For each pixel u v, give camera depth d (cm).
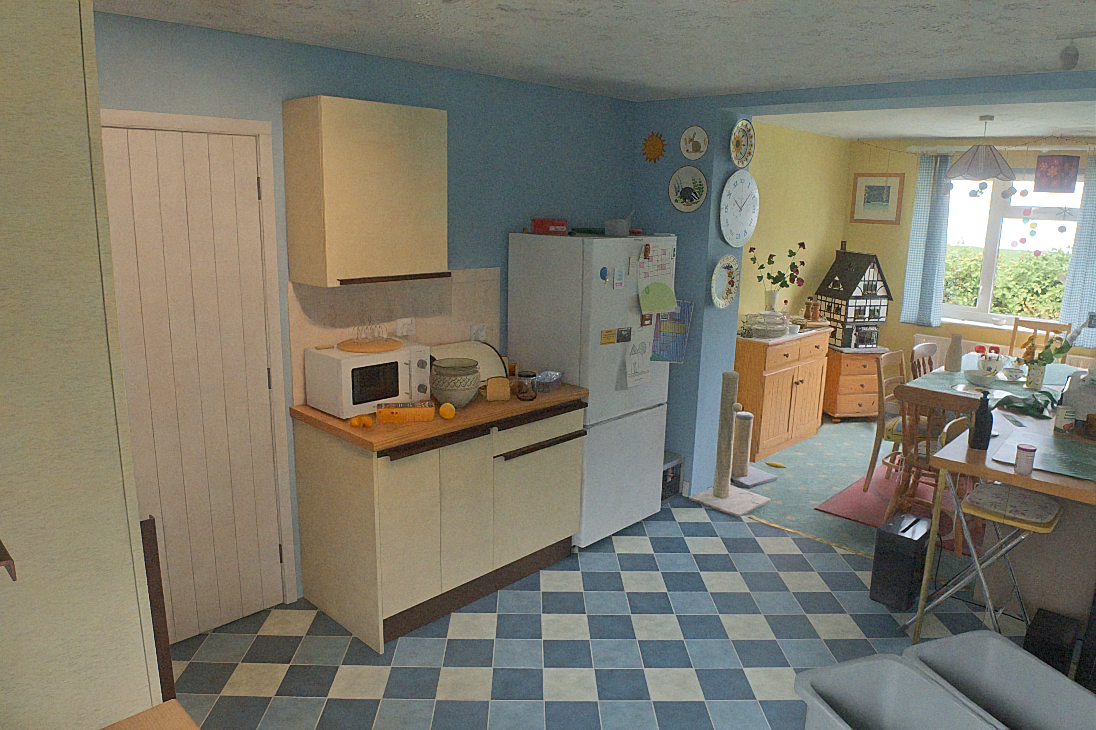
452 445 307.1
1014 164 575.2
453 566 319.0
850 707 154.5
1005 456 272.8
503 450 329.5
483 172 375.3
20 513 109.3
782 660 299.5
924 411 432.4
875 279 617.5
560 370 378.5
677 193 441.4
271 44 286.5
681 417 463.4
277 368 310.4
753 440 530.5
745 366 526.8
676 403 464.6
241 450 306.4
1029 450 253.5
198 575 301.2
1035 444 287.7
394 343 318.2
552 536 364.6
